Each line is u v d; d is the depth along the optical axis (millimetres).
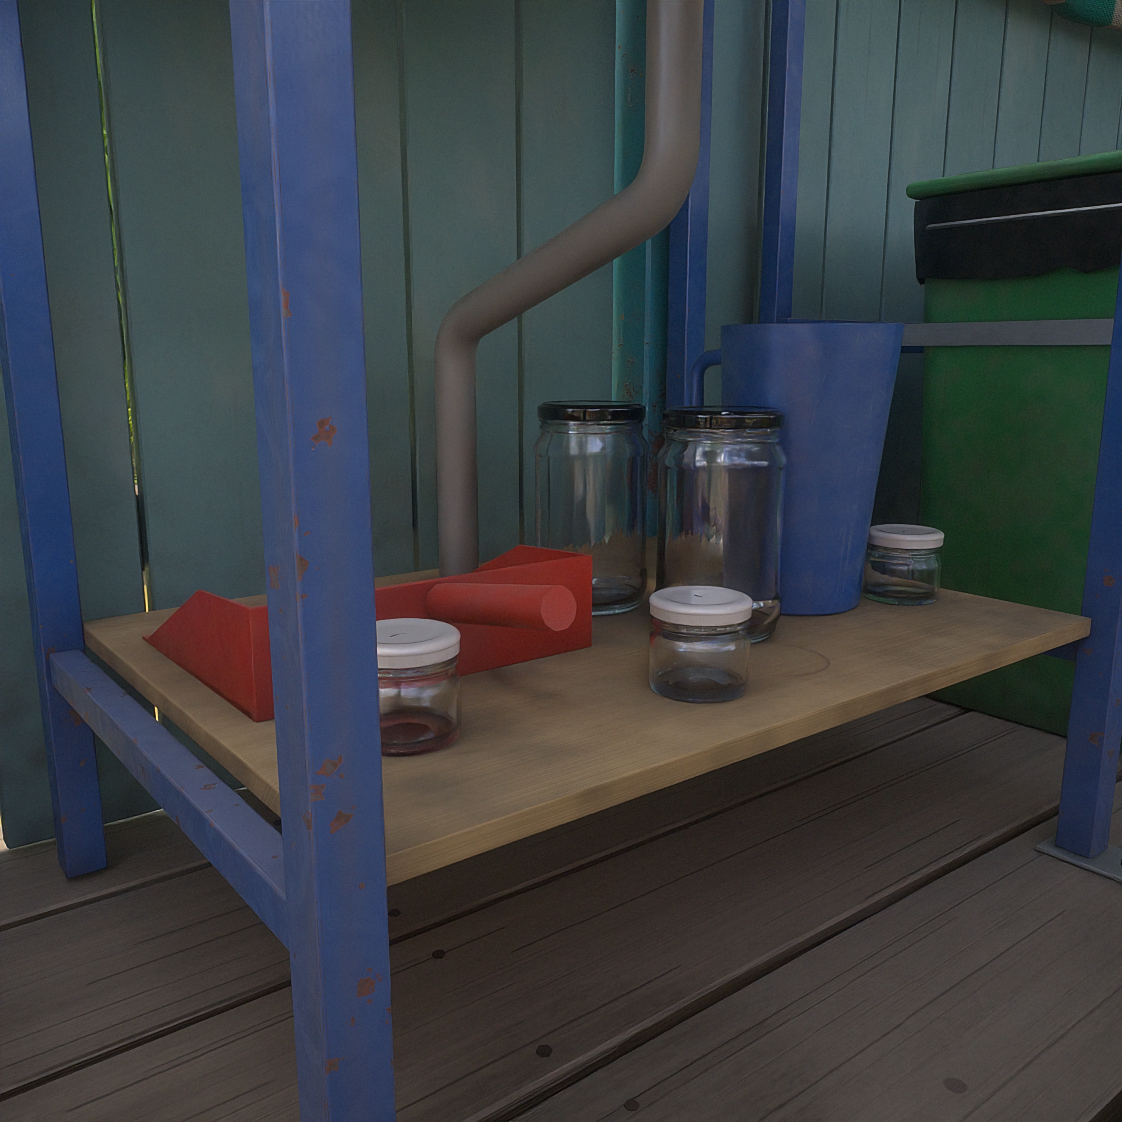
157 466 839
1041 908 742
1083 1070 574
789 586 772
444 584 603
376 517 973
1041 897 757
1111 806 809
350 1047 388
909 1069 574
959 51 1420
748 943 697
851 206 1331
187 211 820
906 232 1414
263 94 313
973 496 1102
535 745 522
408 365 980
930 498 1145
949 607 807
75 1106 547
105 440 810
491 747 519
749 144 1197
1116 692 778
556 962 676
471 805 453
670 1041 597
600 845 840
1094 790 792
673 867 800
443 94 943
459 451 871
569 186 1048
